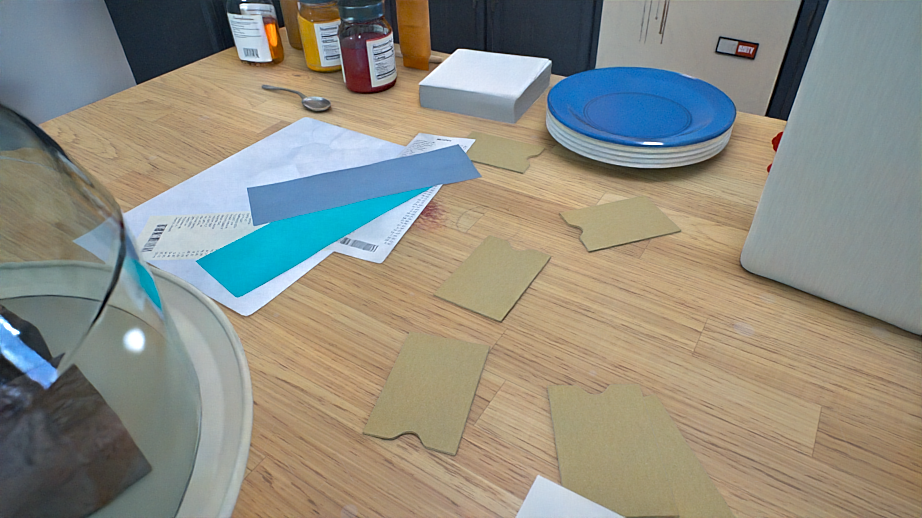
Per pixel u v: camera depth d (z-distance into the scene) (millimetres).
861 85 353
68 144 683
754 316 428
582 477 330
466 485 332
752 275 463
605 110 642
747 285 454
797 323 421
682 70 1973
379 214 542
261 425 368
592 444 346
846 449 341
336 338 425
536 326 428
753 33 1796
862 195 384
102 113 748
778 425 356
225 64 870
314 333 430
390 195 568
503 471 338
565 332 422
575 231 517
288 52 901
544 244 504
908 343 403
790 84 1849
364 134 675
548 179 586
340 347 418
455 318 437
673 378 386
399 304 451
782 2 1711
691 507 316
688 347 407
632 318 431
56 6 1125
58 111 1073
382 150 644
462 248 503
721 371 390
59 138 696
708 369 391
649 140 560
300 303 456
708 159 606
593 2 2028
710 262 477
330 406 378
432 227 529
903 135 352
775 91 2009
